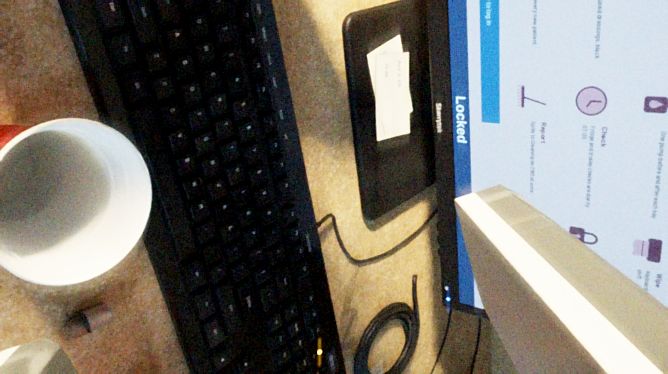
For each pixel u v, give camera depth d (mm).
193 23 392
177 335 455
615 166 476
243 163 451
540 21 468
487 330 909
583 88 467
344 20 527
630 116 454
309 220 516
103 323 392
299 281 524
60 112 360
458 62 525
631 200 478
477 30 503
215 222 444
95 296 401
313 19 506
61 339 388
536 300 55
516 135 518
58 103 358
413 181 651
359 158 575
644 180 466
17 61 337
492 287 77
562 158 501
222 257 457
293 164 489
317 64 520
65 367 86
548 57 475
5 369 80
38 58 345
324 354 571
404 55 593
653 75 433
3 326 358
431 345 780
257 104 449
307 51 508
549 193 520
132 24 365
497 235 68
